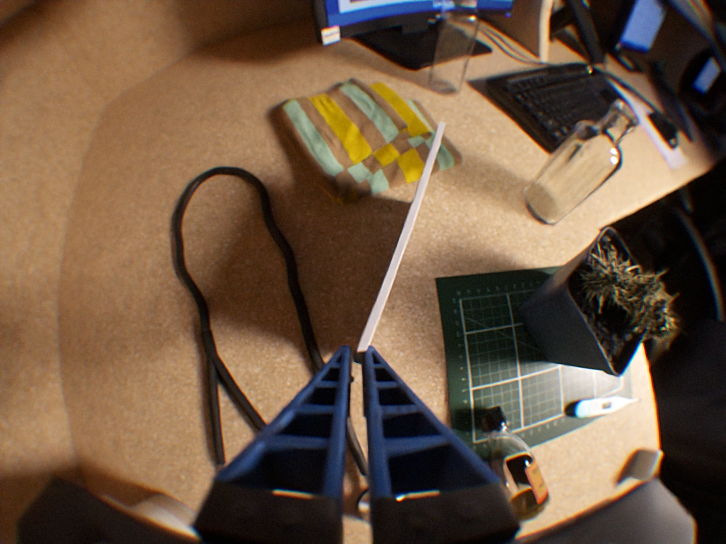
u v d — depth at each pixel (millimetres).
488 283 239
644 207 573
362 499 178
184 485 181
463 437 197
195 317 237
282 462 55
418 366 221
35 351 177
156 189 290
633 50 401
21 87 131
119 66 337
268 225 256
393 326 233
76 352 220
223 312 239
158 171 300
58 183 266
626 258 155
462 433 198
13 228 166
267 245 259
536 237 257
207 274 251
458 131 304
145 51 347
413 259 251
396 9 275
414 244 256
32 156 196
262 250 257
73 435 182
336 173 257
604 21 453
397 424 71
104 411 200
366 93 298
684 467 110
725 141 461
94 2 170
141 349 226
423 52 352
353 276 247
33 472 91
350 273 248
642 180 290
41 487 89
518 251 252
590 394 198
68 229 282
